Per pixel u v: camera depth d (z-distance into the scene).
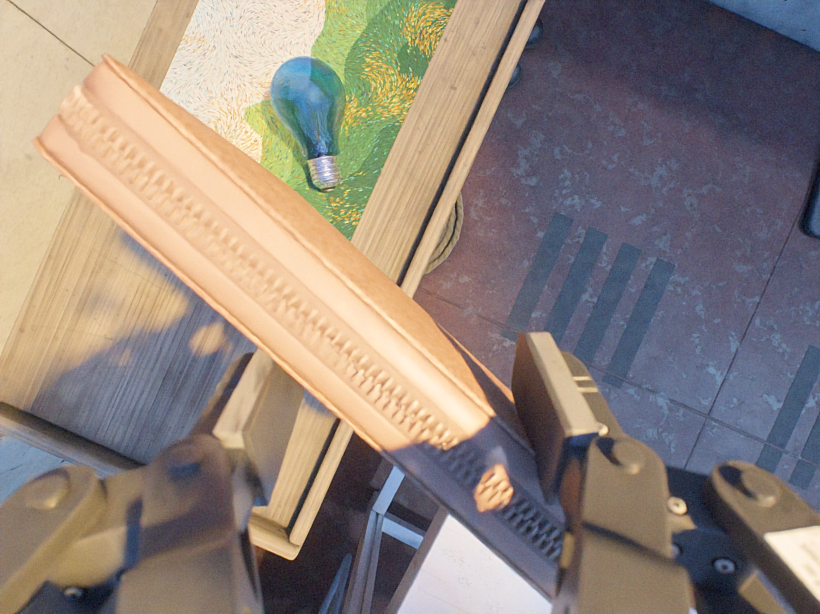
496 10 0.375
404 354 0.092
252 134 0.374
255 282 0.088
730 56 1.235
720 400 1.241
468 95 0.375
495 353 1.238
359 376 0.092
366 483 1.239
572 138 1.235
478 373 0.118
